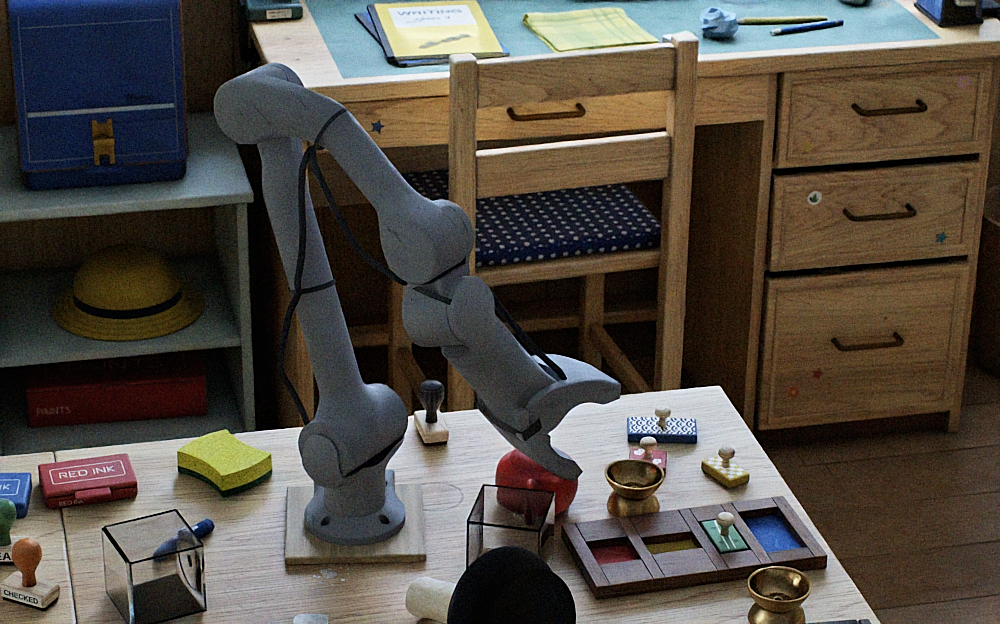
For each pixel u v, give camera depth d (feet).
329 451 7.779
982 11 13.099
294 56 12.364
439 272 7.381
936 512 13.154
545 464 7.797
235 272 13.259
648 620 7.634
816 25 12.875
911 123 12.924
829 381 13.551
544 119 12.254
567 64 11.747
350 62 12.293
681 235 12.353
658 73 11.924
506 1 13.226
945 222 13.258
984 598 12.372
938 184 13.137
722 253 13.698
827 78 12.671
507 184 11.940
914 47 12.676
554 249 12.360
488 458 8.569
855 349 13.336
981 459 13.703
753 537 8.007
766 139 12.827
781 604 7.505
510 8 13.118
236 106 7.517
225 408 13.776
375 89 12.053
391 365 13.643
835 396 13.607
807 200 12.986
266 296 13.893
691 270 14.329
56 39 12.412
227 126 7.577
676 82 11.955
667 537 8.024
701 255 14.101
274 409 14.018
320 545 7.952
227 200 12.836
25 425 13.553
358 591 7.760
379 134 12.213
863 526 13.006
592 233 12.466
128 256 13.434
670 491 8.378
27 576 7.621
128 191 12.826
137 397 13.556
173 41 12.567
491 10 13.082
